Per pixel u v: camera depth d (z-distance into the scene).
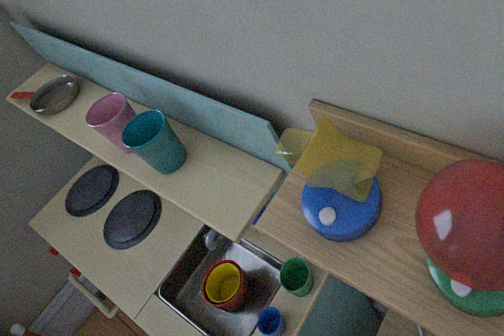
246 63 0.548
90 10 0.725
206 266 0.984
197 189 0.675
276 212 0.476
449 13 0.310
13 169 1.170
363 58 0.405
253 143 0.653
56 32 0.953
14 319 1.262
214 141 0.737
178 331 0.832
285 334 0.782
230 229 0.612
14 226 1.205
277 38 0.463
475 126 0.388
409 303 0.381
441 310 0.372
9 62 1.107
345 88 0.462
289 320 0.797
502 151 0.393
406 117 0.438
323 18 0.394
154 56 0.718
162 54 0.690
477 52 0.322
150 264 0.945
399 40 0.360
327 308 0.875
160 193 0.687
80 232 1.051
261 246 0.912
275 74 0.527
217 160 0.706
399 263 0.407
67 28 0.881
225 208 0.638
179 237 0.975
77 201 1.108
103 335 1.395
